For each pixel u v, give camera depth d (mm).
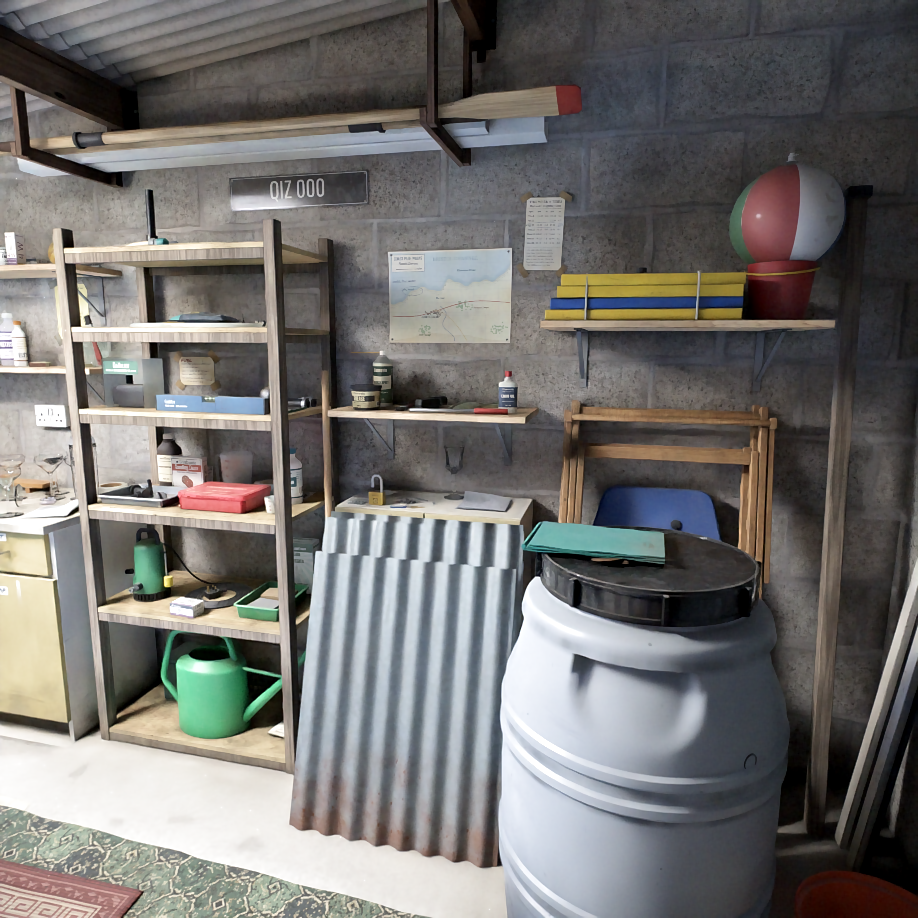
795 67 1830
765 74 1851
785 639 2098
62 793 2050
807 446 1988
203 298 2406
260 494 2152
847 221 1817
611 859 1186
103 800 2020
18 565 2217
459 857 1787
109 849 1816
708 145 1916
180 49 2141
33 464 2732
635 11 1904
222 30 2035
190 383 2478
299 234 2275
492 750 1797
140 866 1758
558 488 2200
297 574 2366
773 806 1243
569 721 1200
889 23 1760
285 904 1642
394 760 1871
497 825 1784
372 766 1882
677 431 2072
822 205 1588
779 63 1838
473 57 2036
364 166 2178
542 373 2146
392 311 2235
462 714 1824
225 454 2494
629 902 1190
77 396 2107
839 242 1876
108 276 2486
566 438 2038
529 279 2107
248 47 2163
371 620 1921
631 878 1179
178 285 2424
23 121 1981
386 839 1848
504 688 1430
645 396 2078
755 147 1886
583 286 1733
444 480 2295
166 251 1941
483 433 2231
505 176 2072
